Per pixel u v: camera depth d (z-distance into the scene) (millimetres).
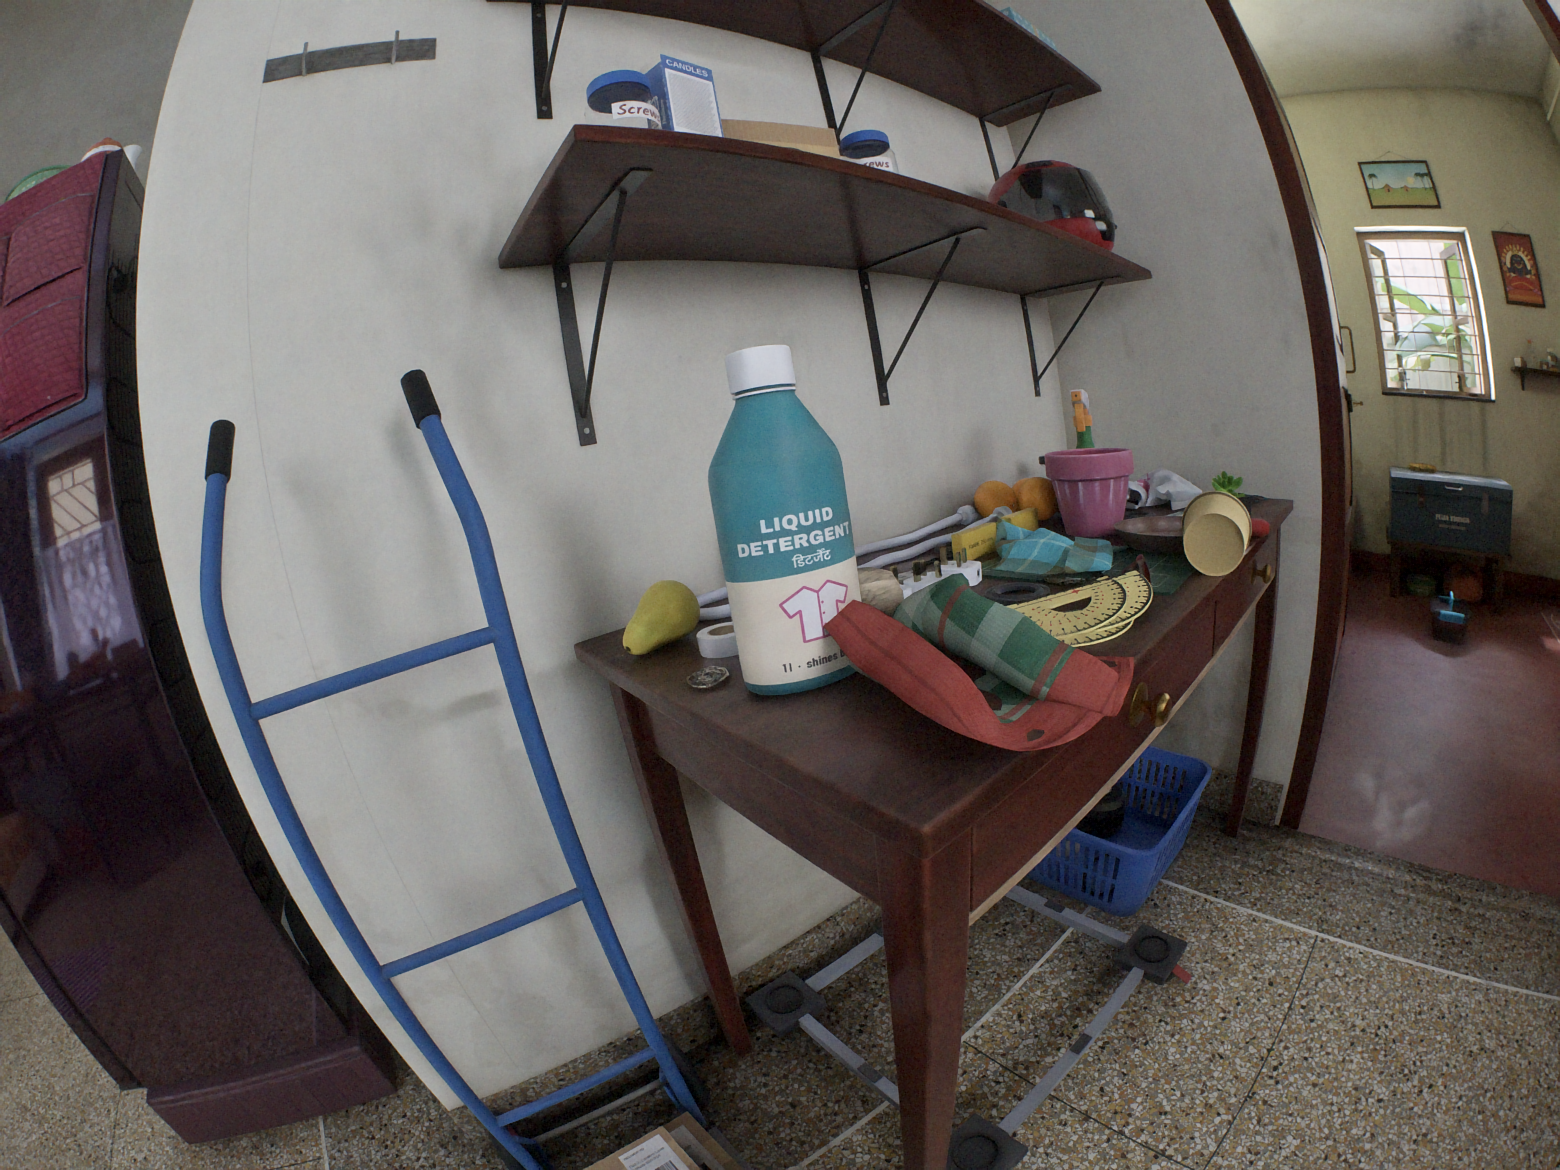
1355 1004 576
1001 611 408
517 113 578
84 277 377
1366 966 631
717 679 520
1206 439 1070
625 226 589
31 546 404
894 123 937
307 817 565
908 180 580
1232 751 1181
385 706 618
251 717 399
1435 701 1228
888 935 381
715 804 903
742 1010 980
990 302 1143
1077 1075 716
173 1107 483
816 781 351
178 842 582
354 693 595
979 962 1019
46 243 293
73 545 457
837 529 459
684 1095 714
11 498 367
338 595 574
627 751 754
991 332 1152
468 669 674
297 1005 691
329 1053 718
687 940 905
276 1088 635
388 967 482
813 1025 869
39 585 420
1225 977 782
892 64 855
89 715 488
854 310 936
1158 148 885
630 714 708
